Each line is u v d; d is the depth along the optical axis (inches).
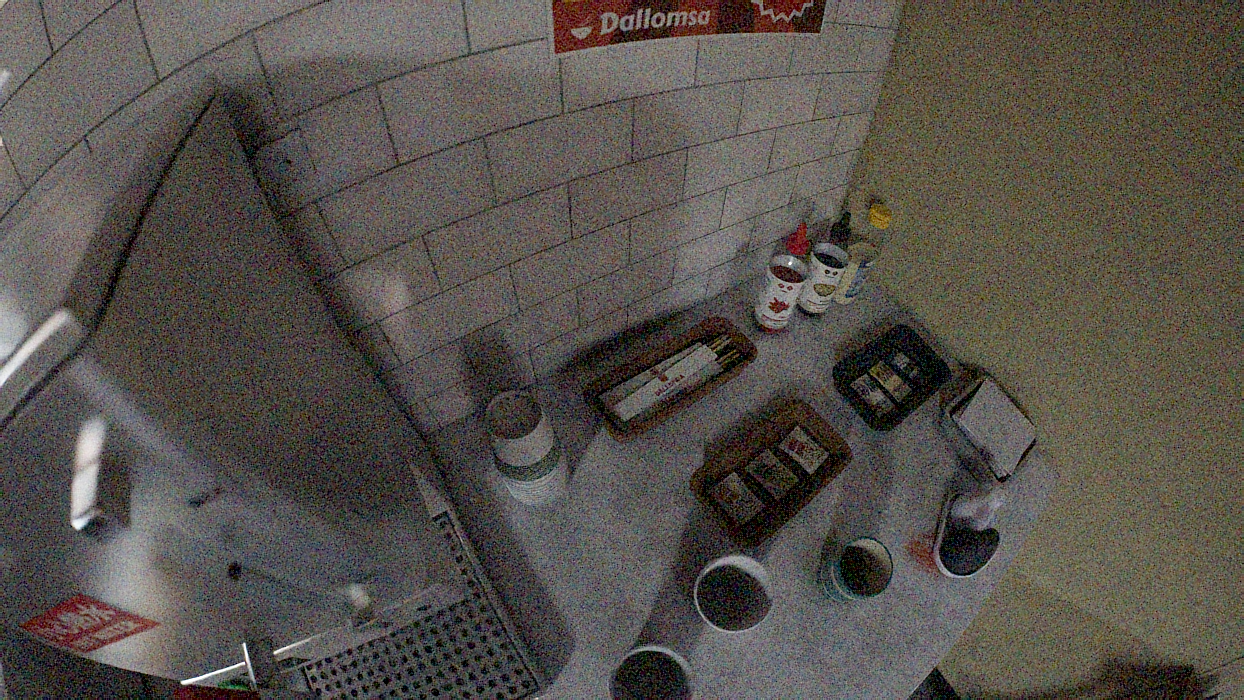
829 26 17.43
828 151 24.95
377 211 13.53
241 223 7.14
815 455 22.35
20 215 4.39
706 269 26.91
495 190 15.67
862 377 25.66
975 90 17.68
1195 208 8.51
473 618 16.76
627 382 24.30
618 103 15.67
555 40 12.52
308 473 6.37
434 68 11.24
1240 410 7.46
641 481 22.07
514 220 17.12
